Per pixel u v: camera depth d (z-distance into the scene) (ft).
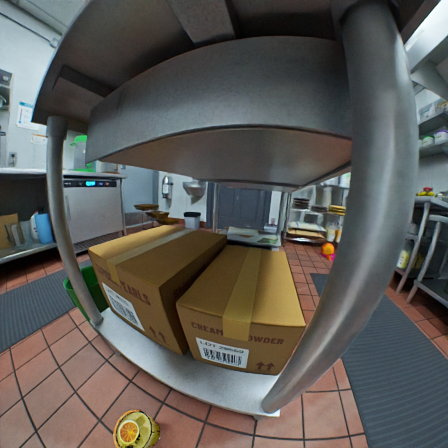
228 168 1.104
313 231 6.197
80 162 2.193
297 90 0.285
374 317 1.938
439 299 1.270
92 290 0.989
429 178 2.745
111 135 0.423
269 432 0.529
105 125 0.417
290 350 0.649
